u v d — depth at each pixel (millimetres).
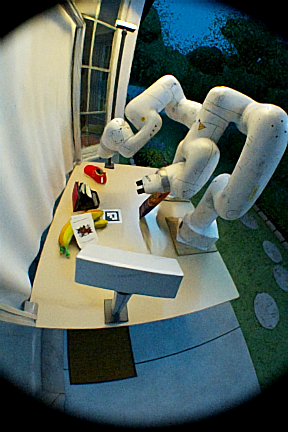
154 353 734
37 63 239
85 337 725
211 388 556
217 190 348
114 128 366
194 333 861
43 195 403
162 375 629
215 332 873
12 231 267
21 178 295
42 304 288
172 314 340
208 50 4334
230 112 252
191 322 921
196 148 296
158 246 498
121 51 441
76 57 434
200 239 483
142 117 367
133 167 901
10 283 224
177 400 500
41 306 283
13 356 337
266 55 3454
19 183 291
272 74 3601
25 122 261
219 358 723
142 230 538
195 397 513
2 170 214
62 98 471
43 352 581
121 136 378
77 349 658
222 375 624
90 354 655
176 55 9556
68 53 381
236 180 255
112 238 484
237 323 932
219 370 654
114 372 602
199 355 742
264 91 3699
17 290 245
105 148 432
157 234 538
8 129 216
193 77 10949
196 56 4845
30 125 289
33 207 365
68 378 516
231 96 231
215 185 371
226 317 969
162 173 393
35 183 350
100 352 678
